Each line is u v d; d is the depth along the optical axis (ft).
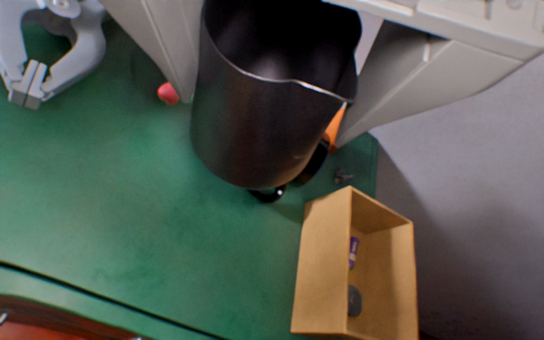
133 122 1.239
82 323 1.244
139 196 1.158
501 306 4.167
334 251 1.326
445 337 5.965
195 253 1.207
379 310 1.528
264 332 1.261
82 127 1.123
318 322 1.234
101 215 1.065
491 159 2.146
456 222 2.832
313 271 1.371
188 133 1.363
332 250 1.337
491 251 3.105
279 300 1.348
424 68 0.284
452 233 2.991
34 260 0.920
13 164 0.968
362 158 2.039
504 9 0.238
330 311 1.212
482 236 2.925
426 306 4.776
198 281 1.179
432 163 2.301
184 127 1.362
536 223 2.600
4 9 1.003
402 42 0.337
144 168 1.203
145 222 1.140
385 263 1.613
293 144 0.523
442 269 3.649
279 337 1.290
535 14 0.238
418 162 2.323
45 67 1.018
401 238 1.603
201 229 1.252
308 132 0.493
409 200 2.718
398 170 2.440
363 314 1.577
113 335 1.472
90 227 1.034
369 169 2.042
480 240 2.987
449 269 3.612
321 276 1.323
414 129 2.084
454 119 1.953
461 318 4.896
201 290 1.174
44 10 1.078
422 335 6.186
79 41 1.117
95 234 1.036
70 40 1.172
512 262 3.190
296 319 1.330
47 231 0.962
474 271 3.525
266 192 1.499
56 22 1.145
